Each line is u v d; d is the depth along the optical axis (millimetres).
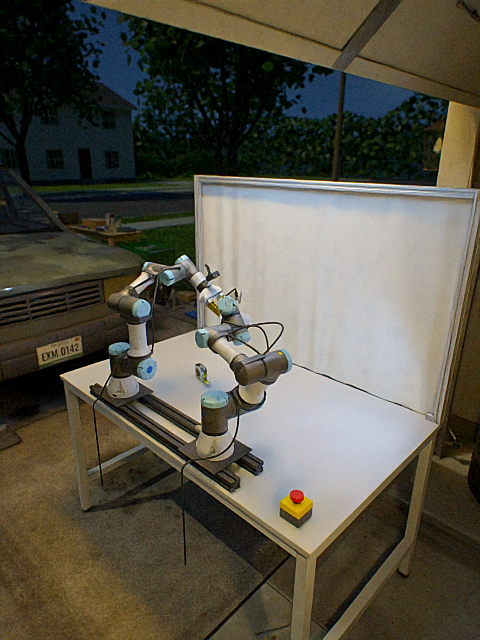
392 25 1169
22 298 2754
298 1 930
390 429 1722
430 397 1798
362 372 1997
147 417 1710
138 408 1847
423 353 1767
